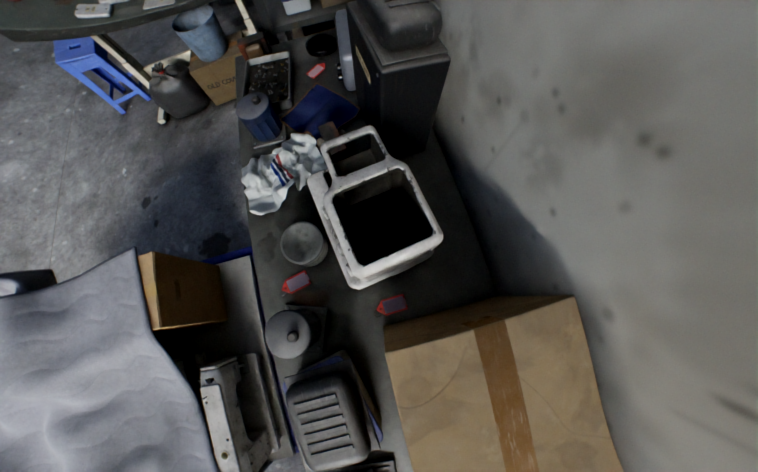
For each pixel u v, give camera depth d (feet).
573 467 0.922
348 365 1.643
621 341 0.965
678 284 0.689
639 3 0.594
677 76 0.565
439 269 2.144
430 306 2.069
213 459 2.482
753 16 0.475
